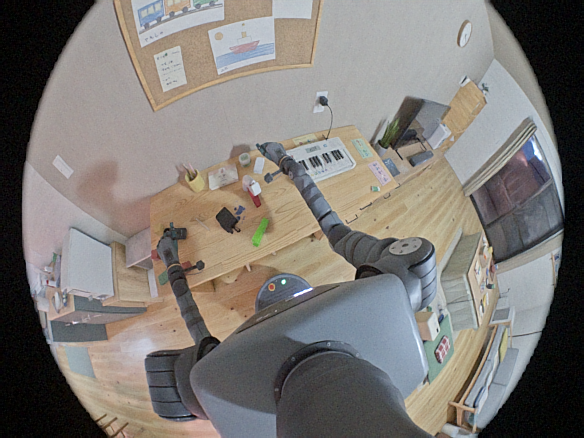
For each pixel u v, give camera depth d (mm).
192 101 447
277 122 742
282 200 715
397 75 703
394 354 95
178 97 390
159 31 182
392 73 682
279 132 805
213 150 690
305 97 678
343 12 343
